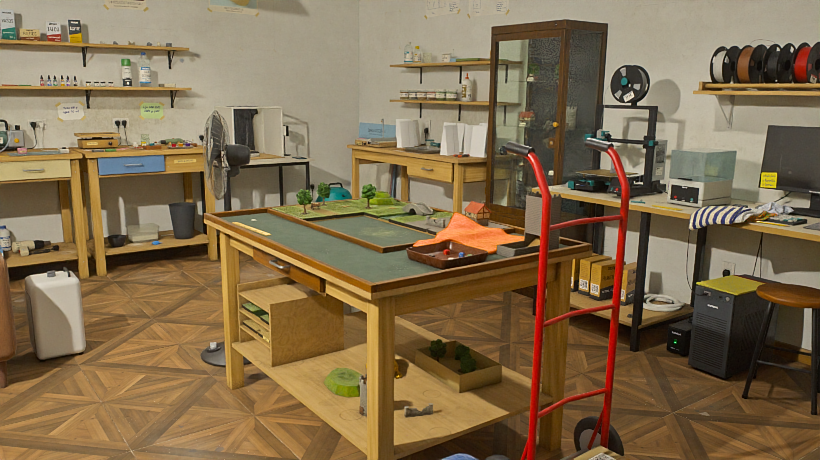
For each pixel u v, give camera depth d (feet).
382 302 6.273
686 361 10.963
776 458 8.072
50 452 8.040
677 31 12.102
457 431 7.182
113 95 16.790
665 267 12.847
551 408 6.772
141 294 14.217
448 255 7.361
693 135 12.080
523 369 10.581
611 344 7.115
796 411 9.275
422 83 18.253
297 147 19.979
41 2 15.548
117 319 12.672
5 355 9.499
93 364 10.605
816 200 10.173
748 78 10.580
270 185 19.686
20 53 15.483
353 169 18.074
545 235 6.167
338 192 19.121
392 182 19.577
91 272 15.866
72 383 9.917
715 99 11.675
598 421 7.399
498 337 11.947
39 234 16.367
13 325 9.571
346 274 6.343
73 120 16.365
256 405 9.287
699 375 10.425
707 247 12.107
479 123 16.600
